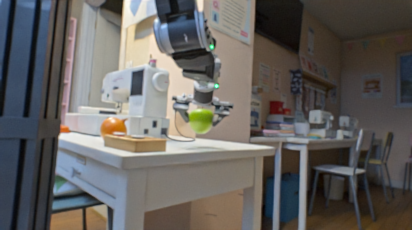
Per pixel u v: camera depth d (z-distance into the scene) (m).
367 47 4.296
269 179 2.277
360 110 4.283
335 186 2.957
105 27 2.784
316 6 3.370
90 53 2.697
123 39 1.898
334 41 4.322
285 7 2.827
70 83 2.793
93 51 2.727
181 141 0.941
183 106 0.690
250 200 0.886
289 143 2.028
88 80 2.678
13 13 0.319
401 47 3.958
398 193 3.455
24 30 0.310
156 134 0.943
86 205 1.046
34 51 0.319
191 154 0.626
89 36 2.681
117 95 1.132
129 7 1.759
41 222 0.327
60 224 1.861
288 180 2.208
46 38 0.312
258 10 2.452
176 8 0.401
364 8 3.351
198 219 1.257
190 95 0.687
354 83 4.387
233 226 1.457
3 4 0.310
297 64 3.253
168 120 0.984
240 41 1.533
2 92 0.309
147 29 1.686
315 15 3.635
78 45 2.664
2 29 0.307
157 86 0.921
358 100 4.319
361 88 4.303
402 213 2.579
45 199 0.333
